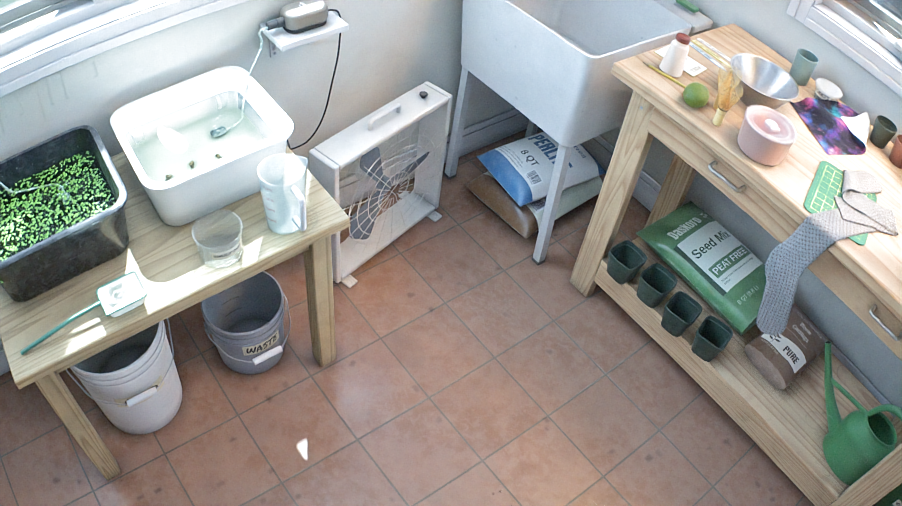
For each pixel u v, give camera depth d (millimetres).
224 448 1861
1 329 1316
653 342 2236
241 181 1576
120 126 1582
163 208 1491
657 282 2101
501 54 2036
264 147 1523
